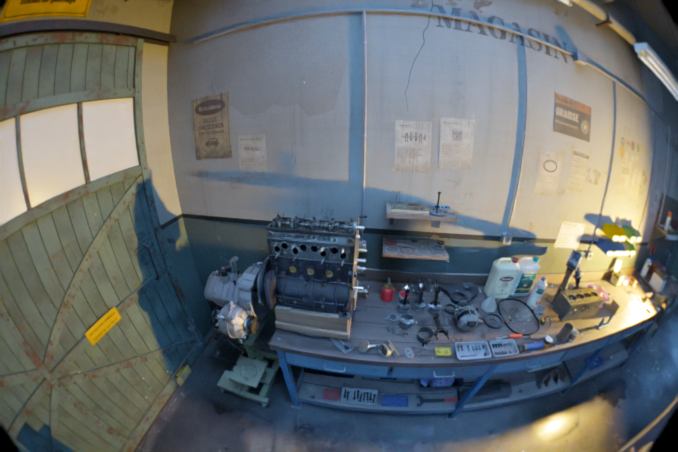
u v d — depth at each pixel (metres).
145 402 1.063
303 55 1.205
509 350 0.942
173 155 1.612
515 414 1.109
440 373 1.049
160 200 1.551
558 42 0.793
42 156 0.528
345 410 1.452
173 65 1.330
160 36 1.060
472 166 1.268
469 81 1.088
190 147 1.559
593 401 0.779
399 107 1.233
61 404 0.375
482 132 1.181
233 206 1.671
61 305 0.627
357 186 1.452
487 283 1.407
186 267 1.875
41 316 0.479
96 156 0.895
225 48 1.243
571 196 1.154
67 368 0.544
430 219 1.223
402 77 1.164
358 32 1.102
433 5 0.944
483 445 0.961
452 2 0.908
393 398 1.384
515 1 0.776
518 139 1.138
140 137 1.185
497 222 1.354
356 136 1.341
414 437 1.176
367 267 1.650
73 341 0.655
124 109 1.027
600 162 0.992
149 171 1.410
